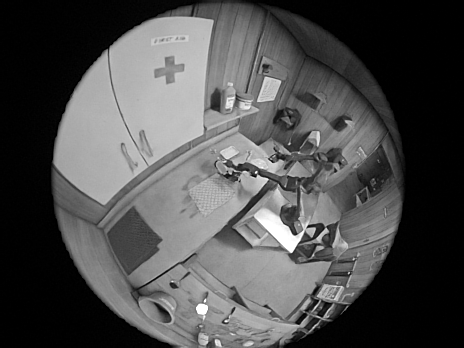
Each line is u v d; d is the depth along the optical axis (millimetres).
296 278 1157
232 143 1191
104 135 185
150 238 594
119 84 120
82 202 245
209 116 704
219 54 397
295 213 720
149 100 254
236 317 344
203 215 774
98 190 247
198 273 981
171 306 281
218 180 929
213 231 731
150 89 225
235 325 280
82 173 143
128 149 313
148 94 234
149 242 576
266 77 835
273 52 538
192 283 498
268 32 280
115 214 591
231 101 673
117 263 377
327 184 2006
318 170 789
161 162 795
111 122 184
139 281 375
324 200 2101
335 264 1088
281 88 1224
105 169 251
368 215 863
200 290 475
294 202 900
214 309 385
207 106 737
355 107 670
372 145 664
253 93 961
